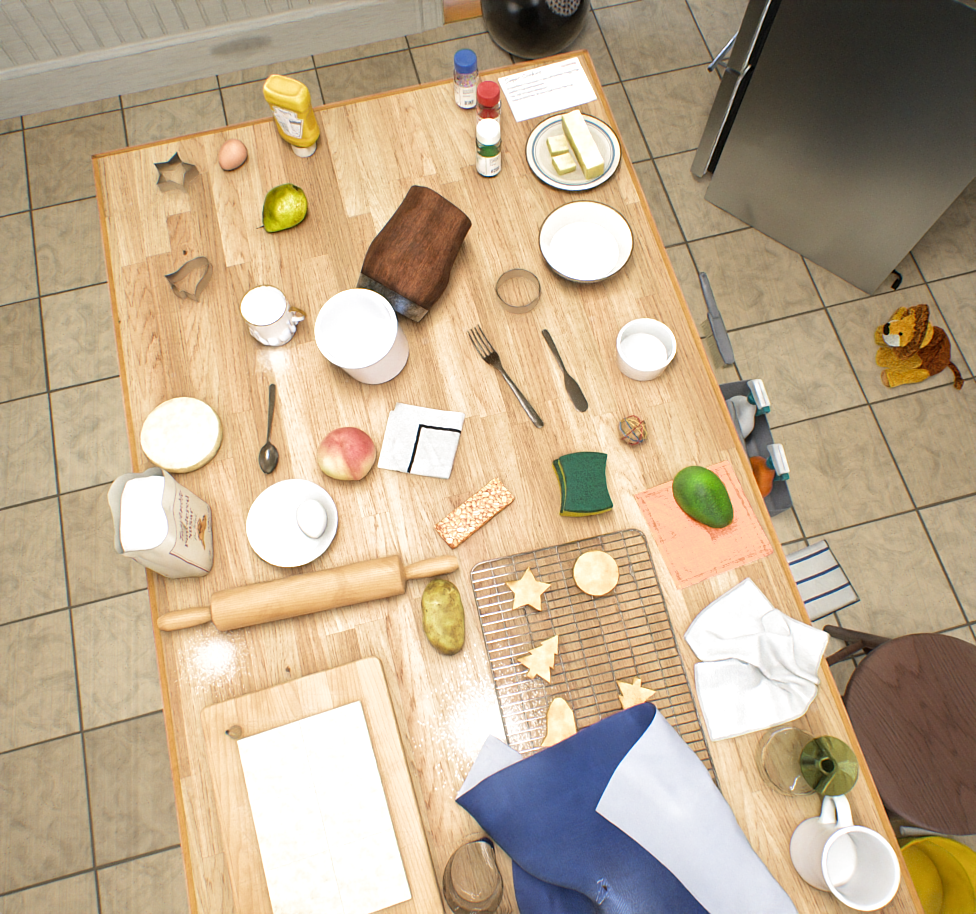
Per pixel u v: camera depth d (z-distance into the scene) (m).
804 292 2.354
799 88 1.929
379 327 1.284
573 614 1.142
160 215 1.380
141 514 1.034
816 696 1.119
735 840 1.042
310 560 1.148
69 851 1.891
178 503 1.069
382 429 1.251
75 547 2.125
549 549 1.188
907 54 1.699
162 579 1.178
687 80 2.607
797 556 2.100
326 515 1.176
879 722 1.377
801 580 2.080
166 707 1.120
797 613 1.155
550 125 1.415
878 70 1.768
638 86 2.600
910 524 2.129
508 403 1.263
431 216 1.187
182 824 1.072
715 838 1.036
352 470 1.168
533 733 1.106
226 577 1.178
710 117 2.175
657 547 1.188
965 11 1.560
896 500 2.150
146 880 1.870
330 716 1.088
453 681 1.129
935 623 2.046
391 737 1.085
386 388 1.273
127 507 1.041
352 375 1.229
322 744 1.077
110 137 2.550
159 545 1.010
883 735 1.370
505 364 1.285
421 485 1.221
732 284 2.363
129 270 1.346
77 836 1.902
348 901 1.017
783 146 2.100
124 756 1.957
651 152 2.518
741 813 1.071
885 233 2.121
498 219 1.372
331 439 1.172
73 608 2.075
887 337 2.179
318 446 1.243
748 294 2.352
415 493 1.217
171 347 1.299
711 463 1.229
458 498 1.214
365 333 1.285
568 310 1.315
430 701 1.120
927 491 2.157
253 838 1.046
